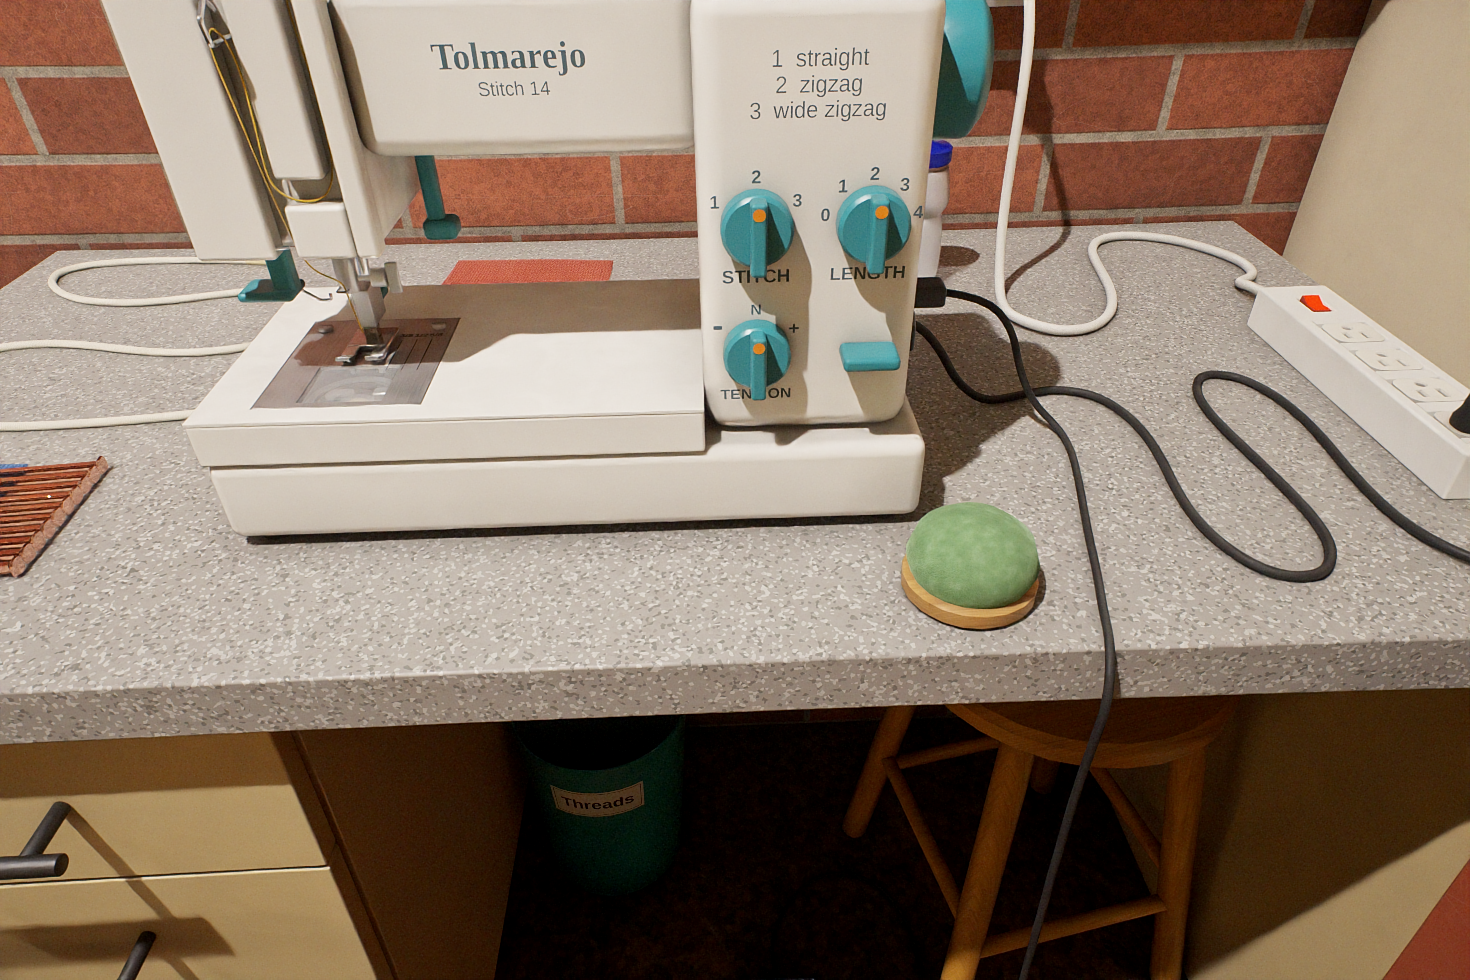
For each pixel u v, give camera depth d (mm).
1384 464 608
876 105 437
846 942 1123
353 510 539
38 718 477
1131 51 876
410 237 950
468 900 902
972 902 918
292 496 532
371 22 437
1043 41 868
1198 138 924
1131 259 890
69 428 665
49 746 518
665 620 499
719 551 545
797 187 457
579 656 478
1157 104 904
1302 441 631
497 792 1029
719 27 416
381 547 553
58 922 611
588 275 876
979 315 797
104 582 531
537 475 530
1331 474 600
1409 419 599
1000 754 845
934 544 487
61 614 510
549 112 462
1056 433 644
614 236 957
